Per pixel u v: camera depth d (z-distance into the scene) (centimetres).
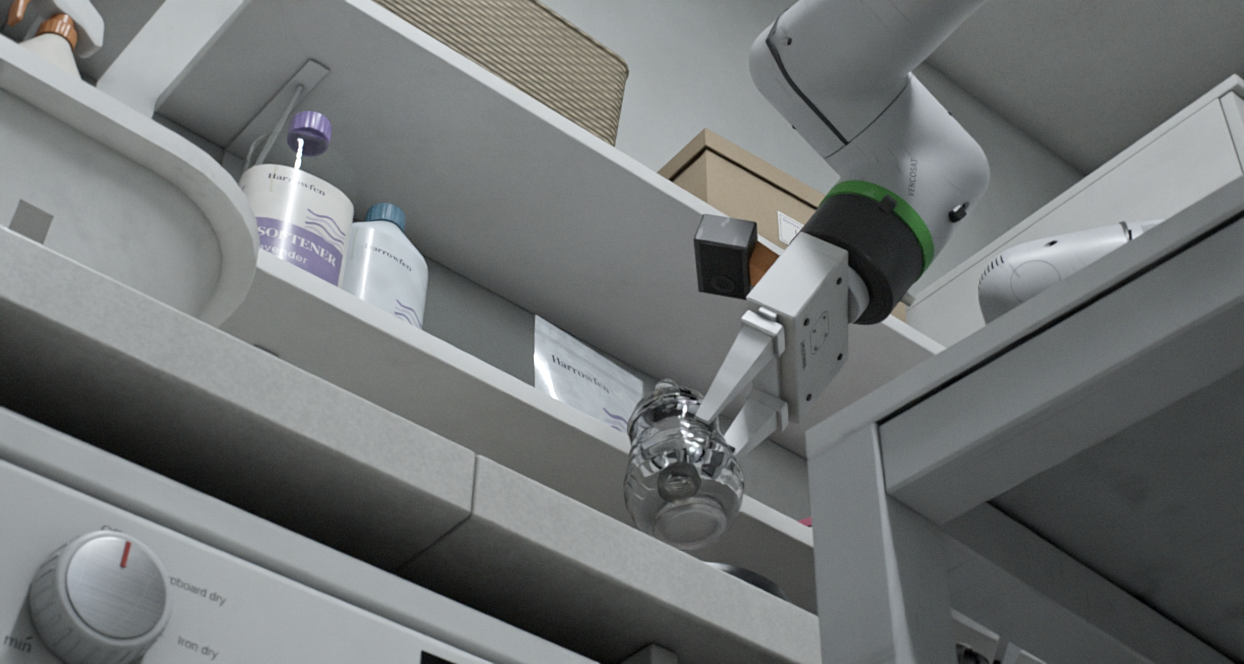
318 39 170.0
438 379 149.6
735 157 202.1
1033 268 157.5
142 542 73.4
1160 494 81.2
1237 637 90.0
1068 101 311.2
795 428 213.5
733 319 199.2
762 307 136.6
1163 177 221.3
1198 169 217.2
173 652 71.6
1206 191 214.4
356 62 172.1
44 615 67.7
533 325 197.6
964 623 177.3
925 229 146.1
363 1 168.5
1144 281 69.9
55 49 146.2
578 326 200.0
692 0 261.9
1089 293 71.5
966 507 75.4
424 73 173.1
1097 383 69.5
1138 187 224.0
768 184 204.0
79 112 101.2
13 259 74.9
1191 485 80.7
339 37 169.8
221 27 171.0
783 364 140.2
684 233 189.2
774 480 211.5
